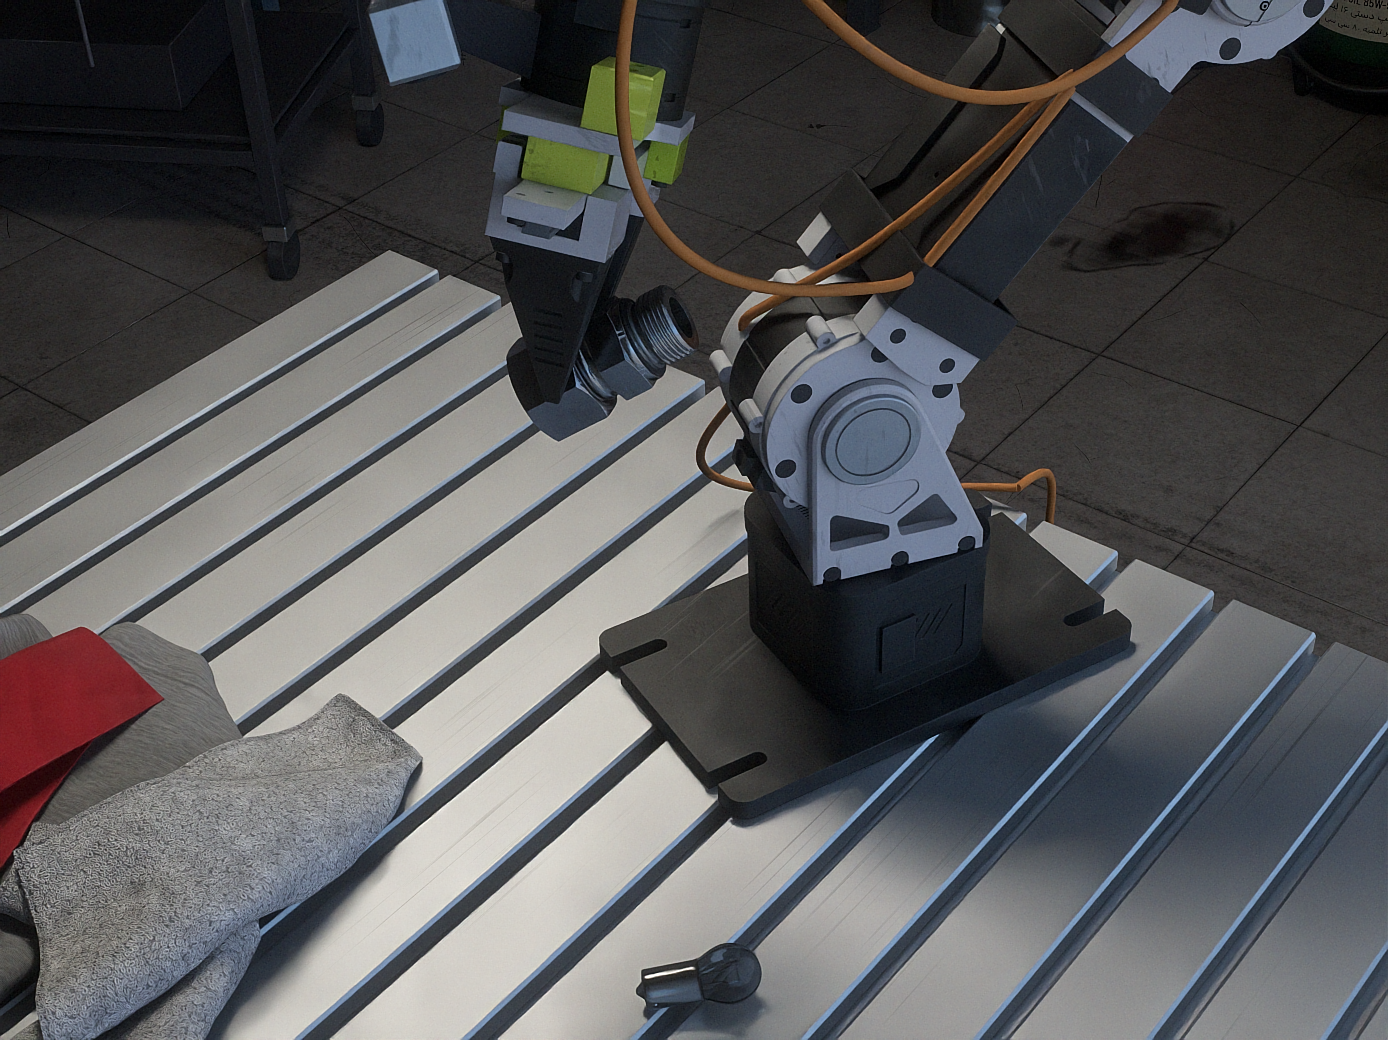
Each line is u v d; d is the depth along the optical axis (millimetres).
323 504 1031
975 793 853
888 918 801
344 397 1111
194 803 803
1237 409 2585
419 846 842
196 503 1036
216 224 3072
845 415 792
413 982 786
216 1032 770
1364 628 2246
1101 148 761
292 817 807
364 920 811
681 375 1111
